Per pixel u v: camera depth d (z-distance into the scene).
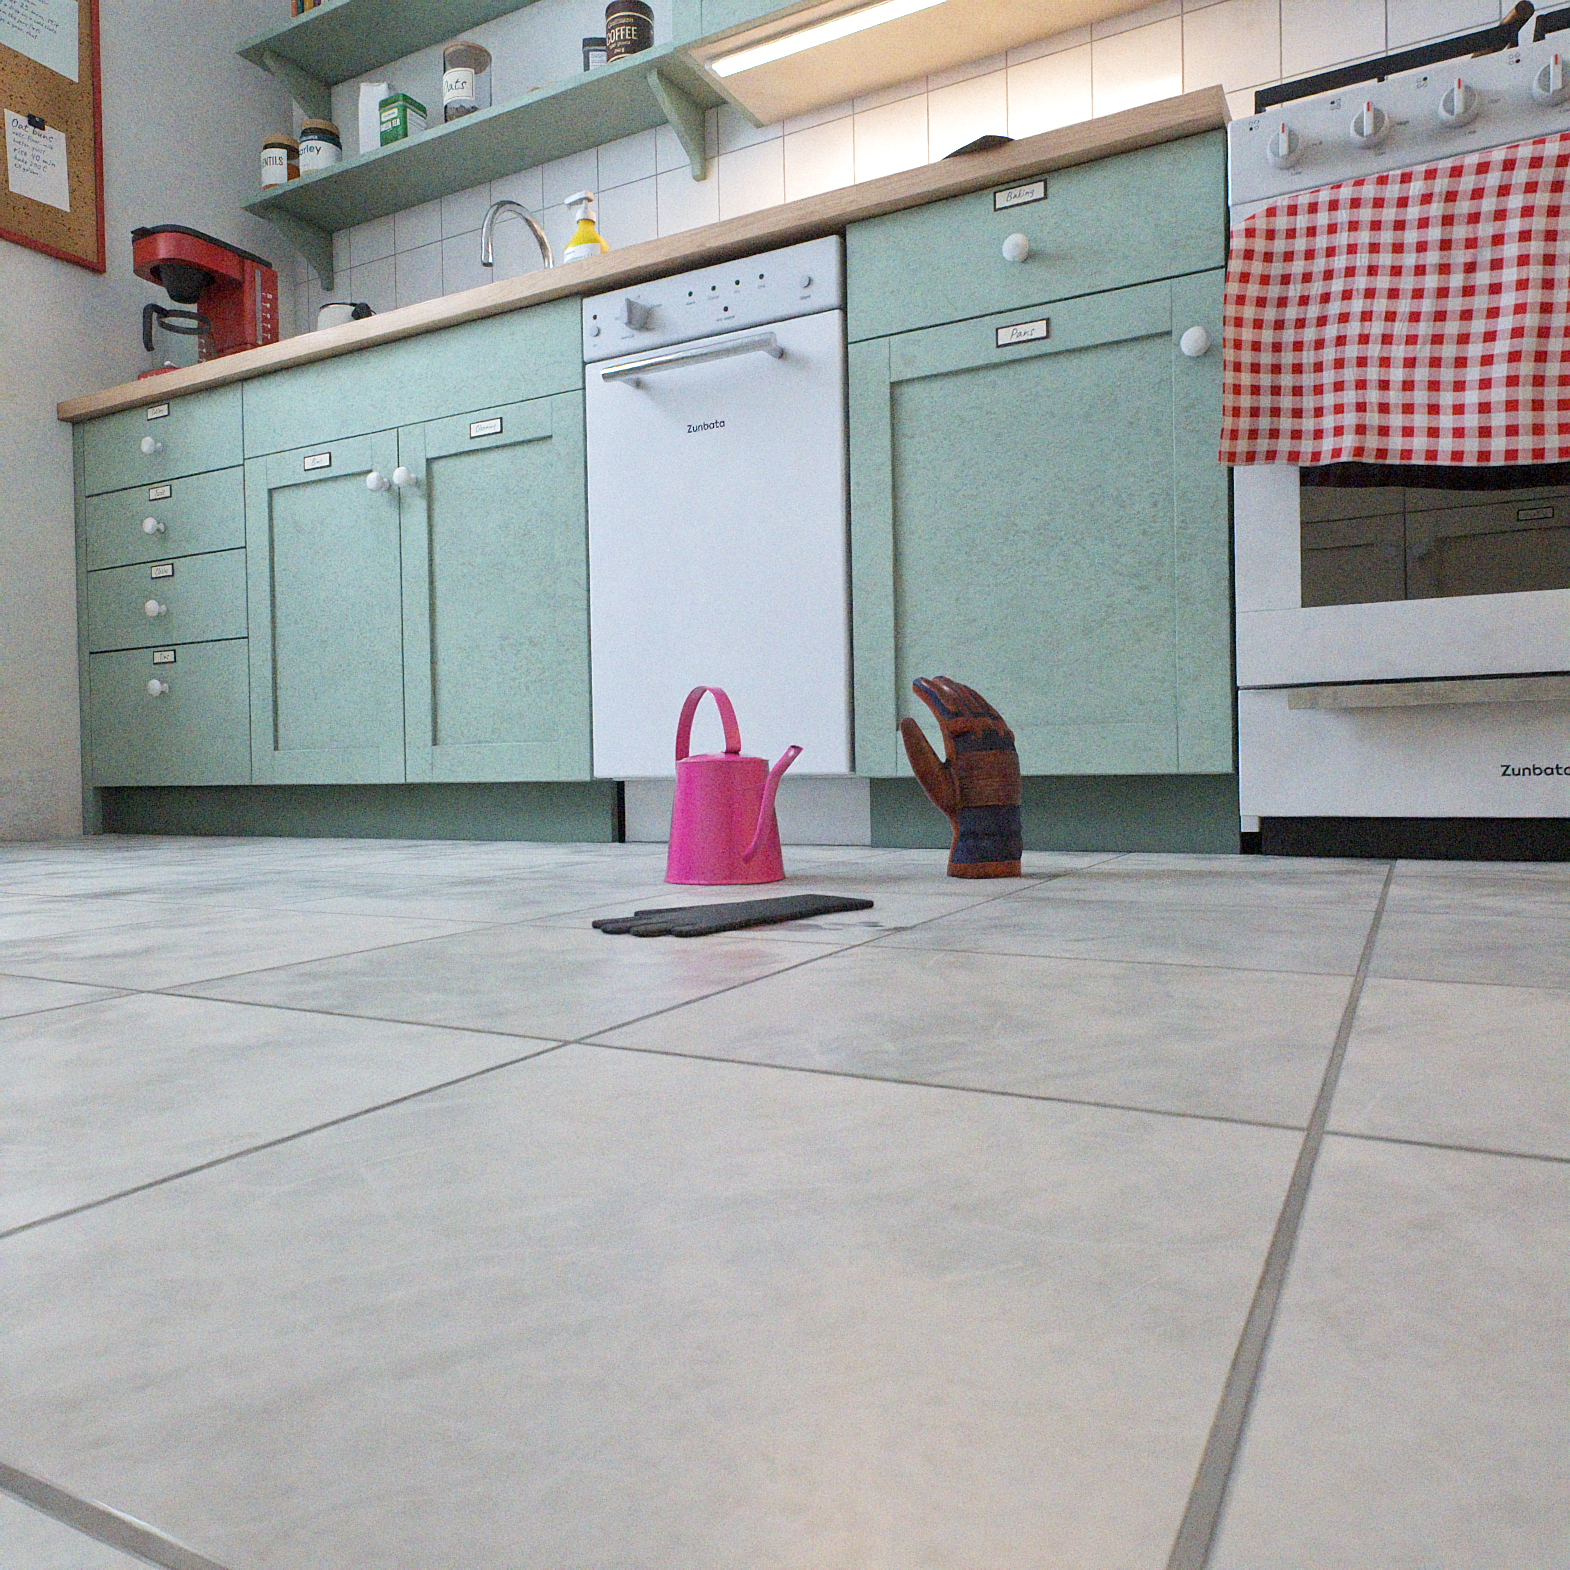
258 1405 0.227
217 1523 0.192
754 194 2.357
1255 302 1.303
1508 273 1.189
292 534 2.191
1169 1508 0.191
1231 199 1.378
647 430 1.795
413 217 2.794
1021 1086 0.440
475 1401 0.227
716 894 1.116
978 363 1.552
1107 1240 0.298
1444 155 1.276
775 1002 0.604
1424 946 0.740
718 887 1.179
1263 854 1.436
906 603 1.615
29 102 2.413
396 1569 0.180
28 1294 0.278
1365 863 1.307
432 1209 0.327
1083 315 1.486
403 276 2.813
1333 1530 0.185
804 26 2.024
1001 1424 0.216
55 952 0.824
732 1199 0.331
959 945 0.779
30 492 2.420
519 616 1.938
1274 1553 0.180
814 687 1.670
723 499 1.734
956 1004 0.590
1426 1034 0.509
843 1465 0.204
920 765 1.229
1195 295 1.422
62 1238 0.312
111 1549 0.186
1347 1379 0.229
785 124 2.321
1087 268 1.482
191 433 2.309
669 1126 0.399
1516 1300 0.261
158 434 2.358
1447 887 1.060
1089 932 0.826
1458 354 1.212
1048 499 1.519
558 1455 0.209
